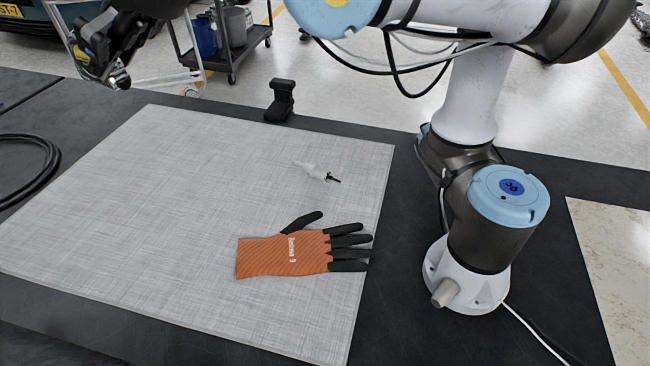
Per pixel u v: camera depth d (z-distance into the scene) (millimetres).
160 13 322
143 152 759
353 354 463
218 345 469
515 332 486
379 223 625
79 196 663
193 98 926
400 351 466
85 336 476
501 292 486
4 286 528
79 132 812
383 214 640
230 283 535
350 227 600
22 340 448
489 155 463
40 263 557
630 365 456
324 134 815
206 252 575
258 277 542
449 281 483
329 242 576
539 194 395
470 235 429
